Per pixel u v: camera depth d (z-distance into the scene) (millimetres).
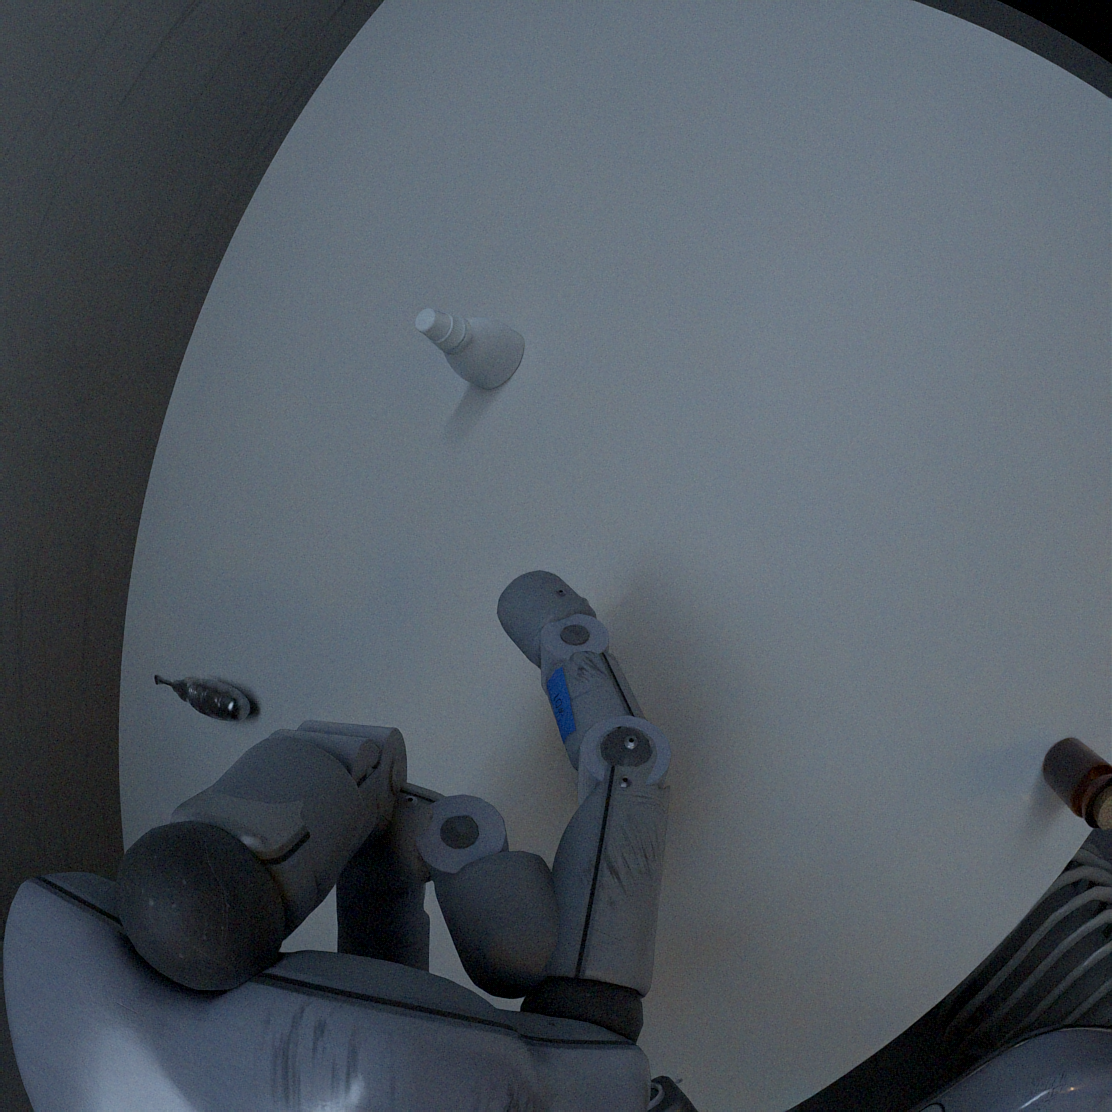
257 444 350
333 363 319
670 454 242
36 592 528
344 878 93
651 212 239
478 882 78
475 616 282
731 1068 230
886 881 204
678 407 239
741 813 232
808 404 217
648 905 78
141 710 451
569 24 249
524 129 264
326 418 321
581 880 79
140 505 651
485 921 72
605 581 255
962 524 193
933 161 180
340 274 318
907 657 203
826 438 215
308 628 332
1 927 491
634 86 237
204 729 395
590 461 256
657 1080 93
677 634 243
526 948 69
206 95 405
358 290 311
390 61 307
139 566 434
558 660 123
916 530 201
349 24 479
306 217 334
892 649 206
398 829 86
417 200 293
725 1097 230
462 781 290
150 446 627
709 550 236
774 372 222
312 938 362
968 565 192
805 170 207
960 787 192
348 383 314
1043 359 171
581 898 77
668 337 239
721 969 235
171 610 408
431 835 86
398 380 298
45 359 425
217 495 371
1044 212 158
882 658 208
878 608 209
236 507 361
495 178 272
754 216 220
